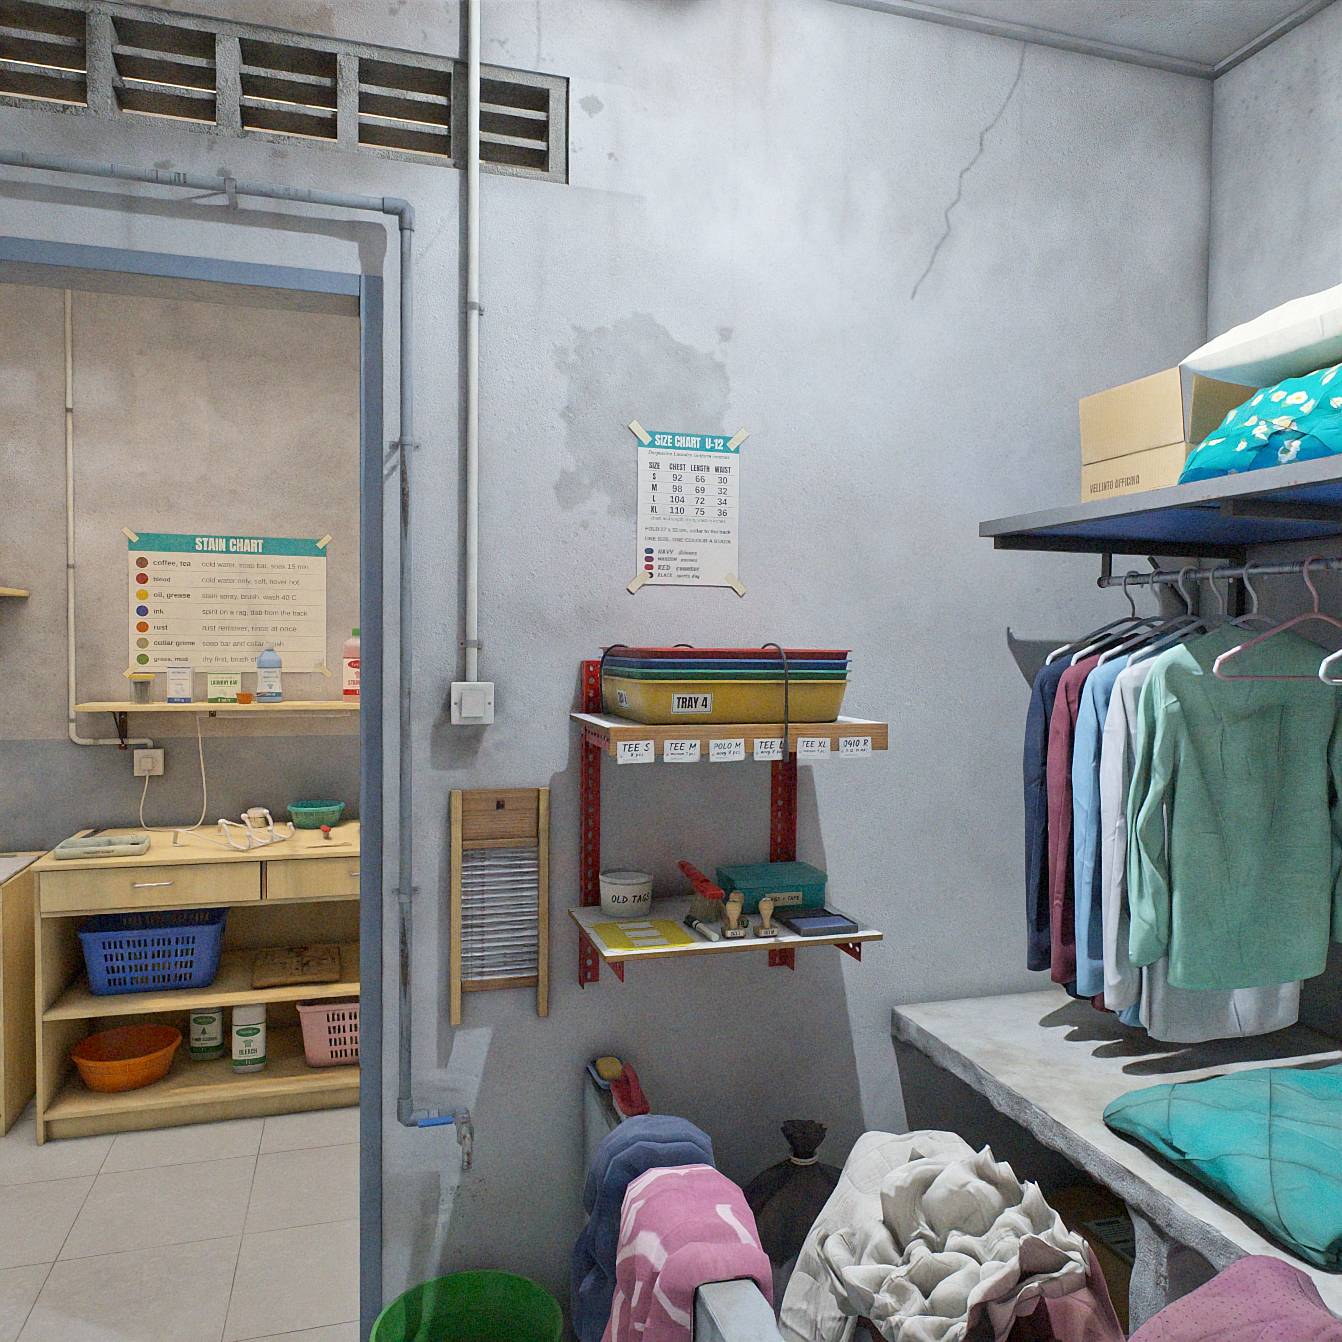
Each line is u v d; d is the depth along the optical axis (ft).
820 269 6.877
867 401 7.012
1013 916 7.502
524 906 6.437
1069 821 6.445
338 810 11.374
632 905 6.183
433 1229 6.373
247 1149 9.464
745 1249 4.496
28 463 10.819
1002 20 7.077
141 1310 7.186
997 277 7.265
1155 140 7.601
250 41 5.885
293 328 11.512
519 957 6.425
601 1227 5.243
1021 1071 6.154
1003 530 6.658
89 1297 7.321
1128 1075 6.113
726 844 6.840
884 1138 5.667
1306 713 6.115
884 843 7.177
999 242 7.259
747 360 6.754
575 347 6.426
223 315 11.302
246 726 11.529
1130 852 5.834
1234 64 7.510
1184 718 5.793
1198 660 5.809
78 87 5.723
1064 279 7.422
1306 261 6.977
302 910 11.742
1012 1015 7.086
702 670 5.515
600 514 6.511
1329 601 6.811
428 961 6.309
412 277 5.974
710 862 6.812
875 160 6.962
